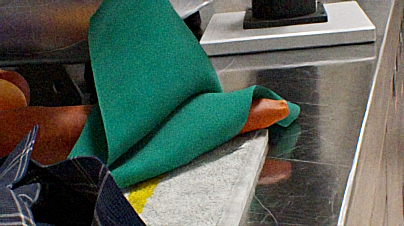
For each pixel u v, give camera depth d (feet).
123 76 1.270
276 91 1.764
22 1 1.968
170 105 1.279
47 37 1.967
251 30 2.308
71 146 1.301
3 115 1.289
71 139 1.299
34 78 1.832
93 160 0.837
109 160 1.188
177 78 1.293
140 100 1.241
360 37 2.172
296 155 1.327
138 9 1.326
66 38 1.952
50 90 1.825
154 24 1.315
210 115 1.294
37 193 0.958
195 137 1.261
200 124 1.275
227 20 2.541
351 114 1.527
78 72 2.209
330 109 1.577
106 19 1.355
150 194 1.174
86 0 1.917
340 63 1.970
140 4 1.330
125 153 1.262
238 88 1.829
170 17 1.343
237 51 2.211
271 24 2.321
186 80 1.308
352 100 1.624
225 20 2.545
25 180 1.158
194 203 1.121
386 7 2.746
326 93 1.701
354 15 2.373
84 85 2.036
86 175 0.891
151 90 1.255
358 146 1.341
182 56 1.317
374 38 2.169
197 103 1.320
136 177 1.191
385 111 2.102
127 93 1.246
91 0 1.914
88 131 1.283
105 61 1.306
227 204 1.104
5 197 0.873
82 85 2.039
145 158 1.214
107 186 0.794
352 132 1.415
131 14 1.326
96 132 1.281
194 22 2.725
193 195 1.152
